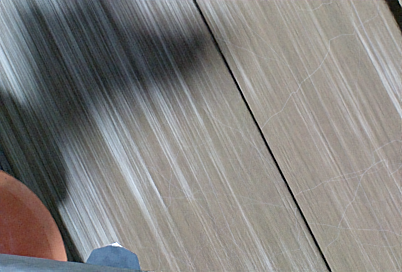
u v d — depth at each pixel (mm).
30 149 709
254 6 465
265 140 504
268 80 473
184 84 535
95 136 628
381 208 447
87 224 663
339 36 435
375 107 433
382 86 427
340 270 476
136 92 565
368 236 458
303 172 474
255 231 529
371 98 433
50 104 653
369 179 447
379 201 447
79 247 701
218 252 556
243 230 536
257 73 476
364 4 421
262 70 474
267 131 483
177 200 568
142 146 576
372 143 440
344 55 436
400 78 419
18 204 492
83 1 575
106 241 653
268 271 531
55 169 671
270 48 466
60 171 667
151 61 548
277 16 457
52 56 635
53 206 710
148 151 573
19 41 656
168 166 565
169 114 551
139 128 573
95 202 649
